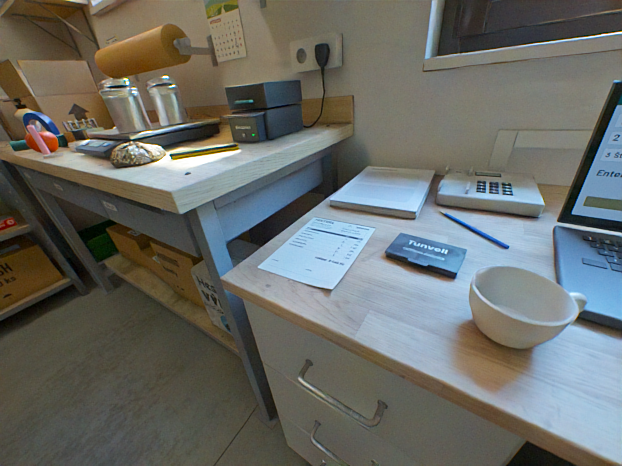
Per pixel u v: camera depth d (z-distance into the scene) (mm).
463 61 594
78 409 993
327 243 489
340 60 752
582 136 555
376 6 658
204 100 1166
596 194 407
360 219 563
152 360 1151
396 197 600
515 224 489
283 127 693
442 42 725
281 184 715
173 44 923
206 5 922
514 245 433
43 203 1356
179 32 931
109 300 1533
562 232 424
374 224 538
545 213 515
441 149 732
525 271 290
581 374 247
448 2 680
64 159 712
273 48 866
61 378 1114
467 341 288
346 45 739
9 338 1342
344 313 339
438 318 318
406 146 780
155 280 1337
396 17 647
